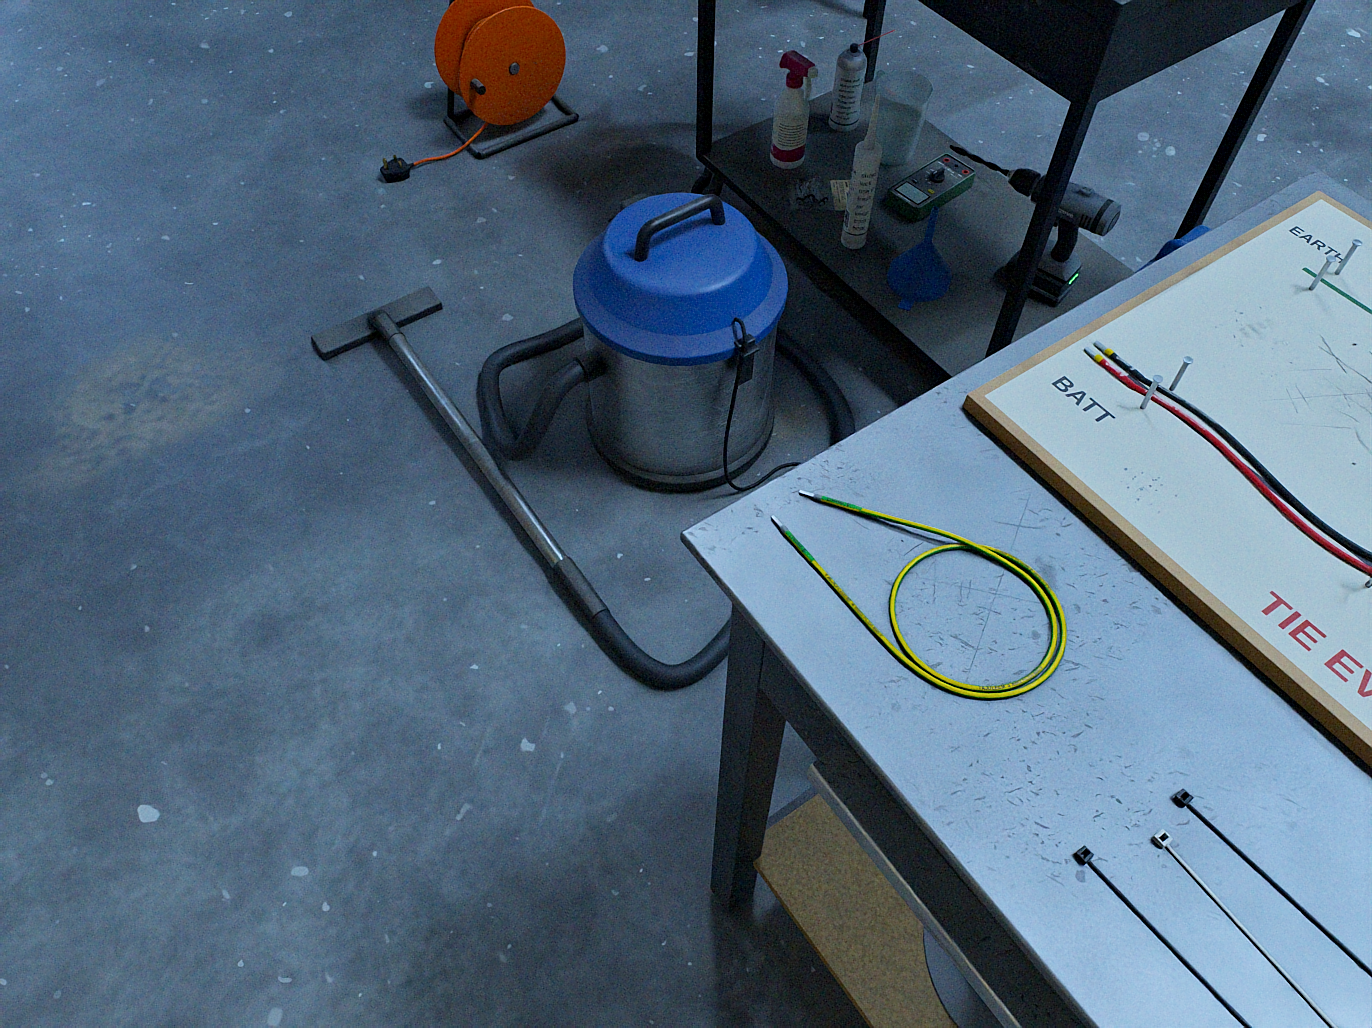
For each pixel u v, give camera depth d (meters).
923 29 2.824
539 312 2.210
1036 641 0.751
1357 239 0.921
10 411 2.042
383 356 2.134
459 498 1.933
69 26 2.784
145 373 2.101
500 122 2.499
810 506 0.817
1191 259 0.981
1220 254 0.961
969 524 0.809
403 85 2.662
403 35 2.787
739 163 2.294
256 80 2.665
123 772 1.632
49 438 2.005
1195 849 0.668
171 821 1.589
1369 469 0.821
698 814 1.599
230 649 1.753
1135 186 2.457
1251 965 0.630
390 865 1.553
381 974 1.469
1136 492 0.807
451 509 1.919
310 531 1.889
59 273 2.260
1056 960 0.630
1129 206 2.416
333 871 1.548
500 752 1.653
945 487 0.829
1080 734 0.711
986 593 0.773
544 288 2.251
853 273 2.098
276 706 1.696
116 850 1.565
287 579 1.831
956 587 0.776
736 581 0.778
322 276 2.265
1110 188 2.452
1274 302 0.925
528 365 2.124
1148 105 2.634
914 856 0.755
